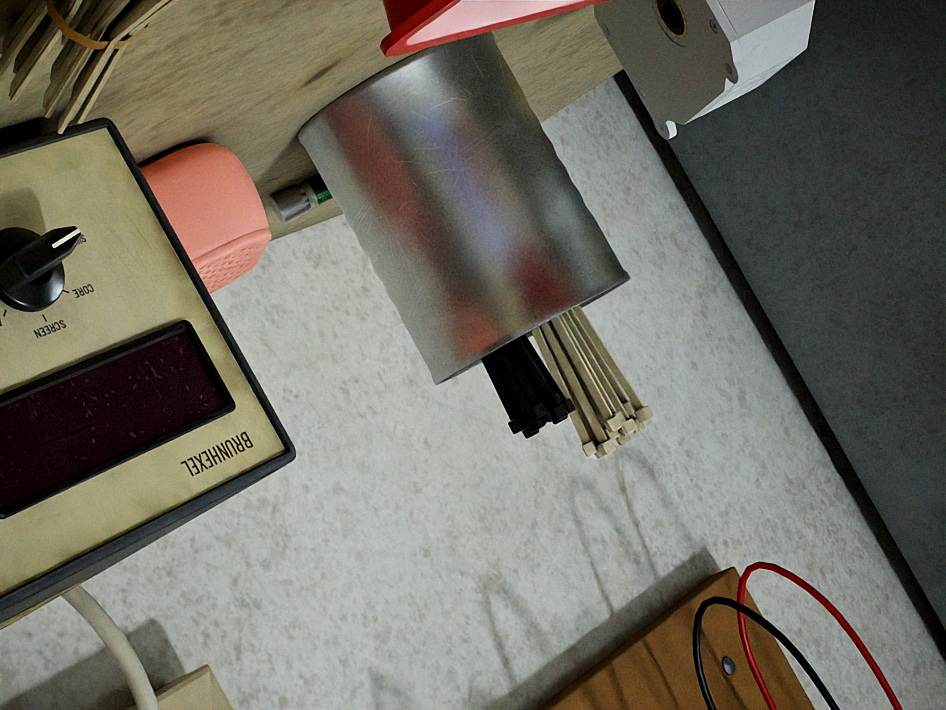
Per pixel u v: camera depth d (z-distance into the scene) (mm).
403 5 537
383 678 942
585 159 1221
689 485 1160
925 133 1156
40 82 508
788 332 1241
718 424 1203
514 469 1063
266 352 976
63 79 436
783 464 1232
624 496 1116
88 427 505
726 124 1225
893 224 1182
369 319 1035
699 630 1002
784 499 1218
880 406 1220
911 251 1181
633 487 1125
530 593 1033
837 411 1238
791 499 1223
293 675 907
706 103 718
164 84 578
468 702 973
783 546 1198
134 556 874
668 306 1217
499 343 726
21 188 520
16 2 437
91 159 540
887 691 1005
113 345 520
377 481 992
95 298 522
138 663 669
